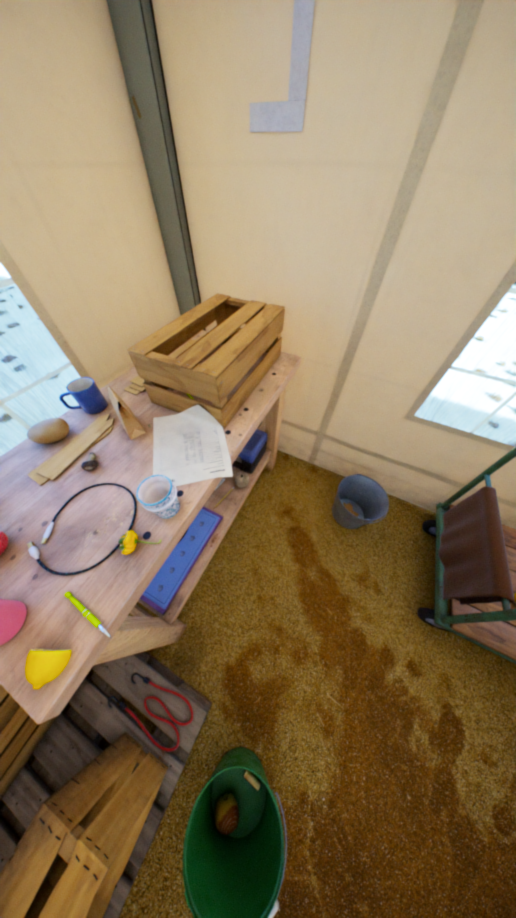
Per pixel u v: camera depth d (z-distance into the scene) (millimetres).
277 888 553
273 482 1582
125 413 646
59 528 524
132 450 668
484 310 711
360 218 691
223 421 699
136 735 779
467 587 822
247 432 724
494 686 969
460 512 1017
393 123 547
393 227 673
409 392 1002
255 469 1357
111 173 728
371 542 1344
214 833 713
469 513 963
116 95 663
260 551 1302
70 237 701
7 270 604
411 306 789
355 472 1542
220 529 1133
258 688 958
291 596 1169
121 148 724
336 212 706
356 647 1047
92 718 800
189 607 1131
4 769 657
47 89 550
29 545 488
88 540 509
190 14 559
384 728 892
